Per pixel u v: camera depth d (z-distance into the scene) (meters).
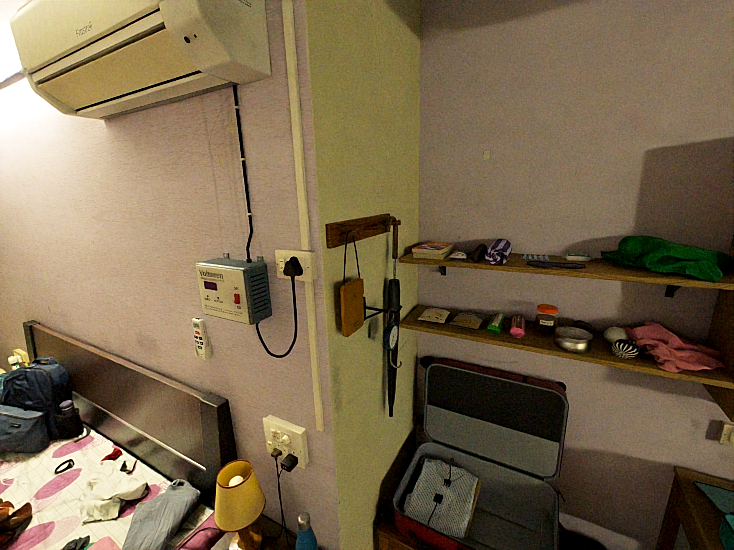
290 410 1.143
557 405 1.363
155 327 1.463
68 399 1.883
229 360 1.248
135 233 1.357
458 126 1.399
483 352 1.584
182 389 1.370
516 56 1.243
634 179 1.163
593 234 1.259
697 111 1.049
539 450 1.425
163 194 1.200
